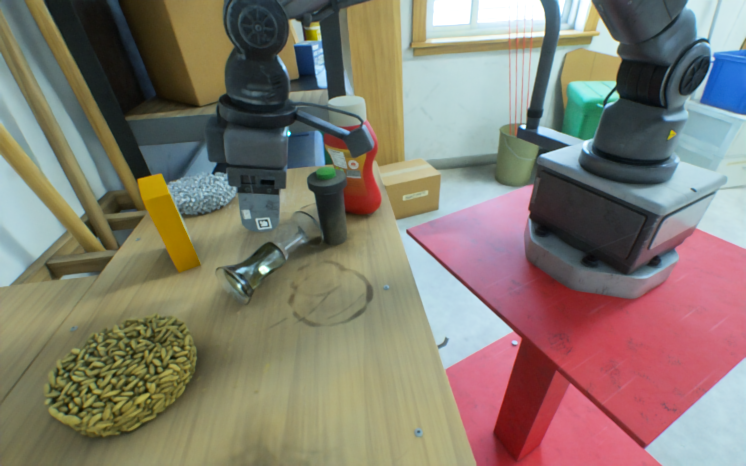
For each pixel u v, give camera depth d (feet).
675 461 3.386
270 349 1.231
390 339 1.246
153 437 1.001
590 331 1.682
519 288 1.934
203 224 1.913
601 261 1.865
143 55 2.583
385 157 7.628
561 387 2.817
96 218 2.062
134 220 2.175
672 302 1.810
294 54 2.999
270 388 1.110
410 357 1.182
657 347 1.597
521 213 2.549
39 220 1.890
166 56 2.409
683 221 1.691
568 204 1.894
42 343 1.291
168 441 0.990
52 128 1.818
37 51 2.006
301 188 2.213
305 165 3.070
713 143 7.237
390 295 1.422
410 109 7.905
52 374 1.038
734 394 3.896
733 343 1.598
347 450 0.953
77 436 1.012
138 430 1.019
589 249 1.898
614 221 1.699
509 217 2.513
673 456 3.422
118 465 0.945
